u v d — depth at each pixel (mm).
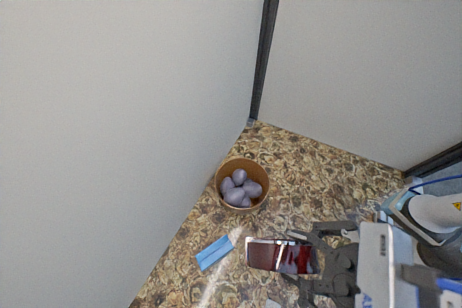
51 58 149
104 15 171
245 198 561
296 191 693
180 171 447
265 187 582
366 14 449
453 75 456
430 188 1494
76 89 174
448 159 586
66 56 157
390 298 109
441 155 609
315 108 724
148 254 468
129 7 189
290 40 579
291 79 679
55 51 150
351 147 785
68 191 207
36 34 136
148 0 204
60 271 240
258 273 531
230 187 592
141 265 456
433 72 470
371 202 665
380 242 130
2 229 164
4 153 146
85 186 224
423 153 649
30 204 177
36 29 135
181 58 291
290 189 698
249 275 528
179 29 263
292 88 706
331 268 203
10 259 180
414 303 113
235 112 670
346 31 493
